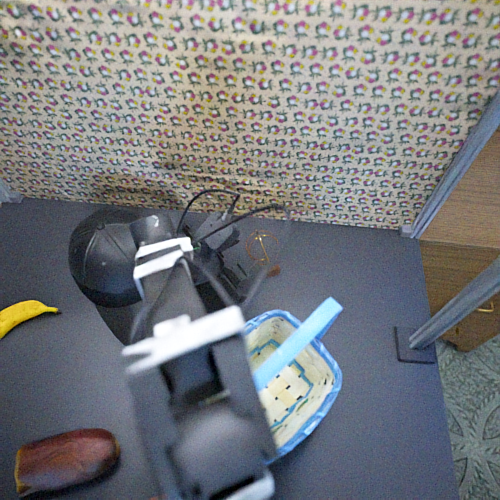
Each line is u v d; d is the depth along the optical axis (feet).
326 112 1.866
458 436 4.555
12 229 2.578
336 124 1.920
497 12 1.418
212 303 2.308
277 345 2.091
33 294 2.329
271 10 1.492
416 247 2.531
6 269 2.418
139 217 2.284
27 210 2.663
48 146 2.264
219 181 2.374
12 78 1.883
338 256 2.489
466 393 4.813
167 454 0.915
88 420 1.962
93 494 1.795
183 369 0.931
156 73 1.778
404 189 2.268
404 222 2.534
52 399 2.014
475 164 2.825
